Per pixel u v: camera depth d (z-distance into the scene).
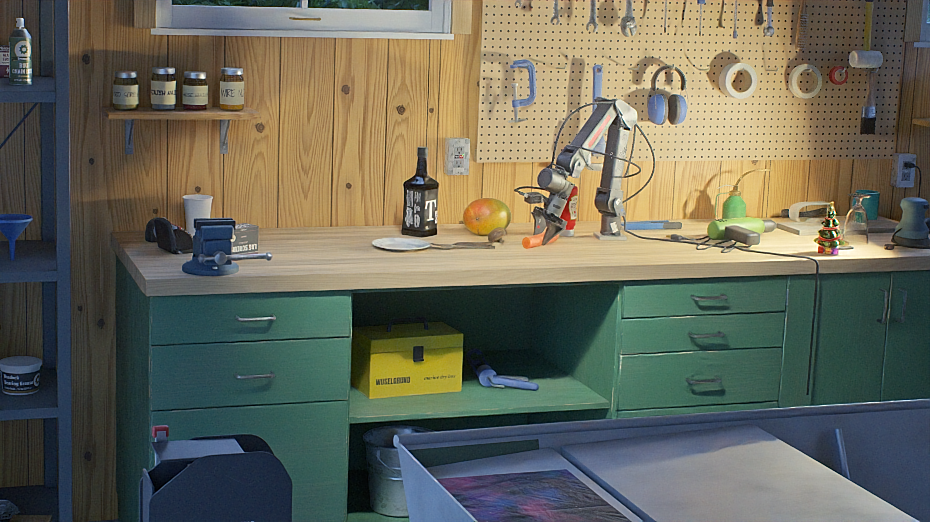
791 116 5.639
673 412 4.958
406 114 5.225
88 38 4.867
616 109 5.082
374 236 5.078
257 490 2.280
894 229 5.506
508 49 5.265
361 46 5.136
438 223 5.330
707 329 4.940
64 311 4.537
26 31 4.528
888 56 5.716
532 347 5.498
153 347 4.409
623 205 5.530
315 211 5.191
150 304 4.398
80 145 4.919
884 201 5.854
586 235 5.236
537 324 5.450
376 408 4.757
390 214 5.272
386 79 5.182
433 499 2.703
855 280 5.074
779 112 5.622
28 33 4.533
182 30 4.950
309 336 4.543
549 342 5.356
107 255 5.007
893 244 5.237
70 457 4.620
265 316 4.492
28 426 5.030
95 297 5.020
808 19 5.515
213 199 5.079
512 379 5.008
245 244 4.644
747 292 4.960
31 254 4.710
